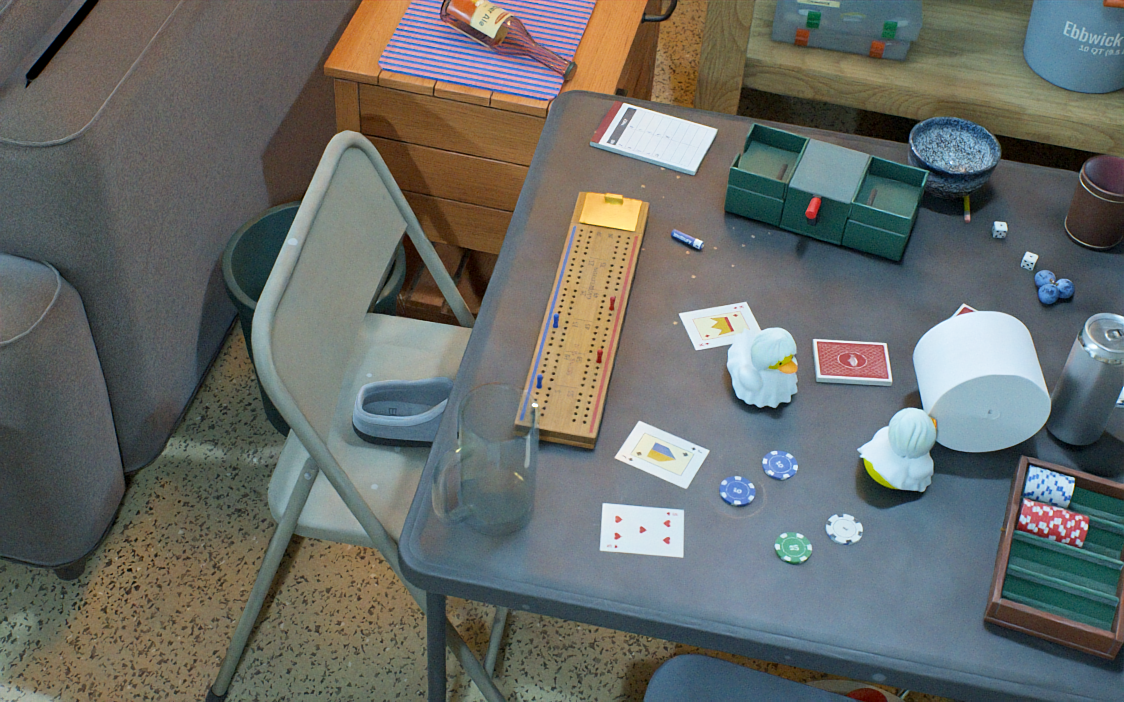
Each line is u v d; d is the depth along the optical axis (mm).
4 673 2325
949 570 1658
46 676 2325
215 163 2432
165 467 2610
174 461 2620
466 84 2379
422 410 2105
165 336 2384
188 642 2377
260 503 2567
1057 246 2027
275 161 2710
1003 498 1730
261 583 2040
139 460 2442
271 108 2629
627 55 2459
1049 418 1789
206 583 2453
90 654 2354
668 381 1829
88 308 2181
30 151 2001
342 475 1857
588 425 1748
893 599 1629
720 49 3083
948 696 1587
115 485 2361
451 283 2207
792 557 1656
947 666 1576
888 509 1711
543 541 1660
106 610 2410
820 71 3107
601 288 1903
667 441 1764
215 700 2273
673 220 2028
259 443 2656
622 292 1899
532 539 1661
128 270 2197
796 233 2021
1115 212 1972
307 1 2695
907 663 1579
